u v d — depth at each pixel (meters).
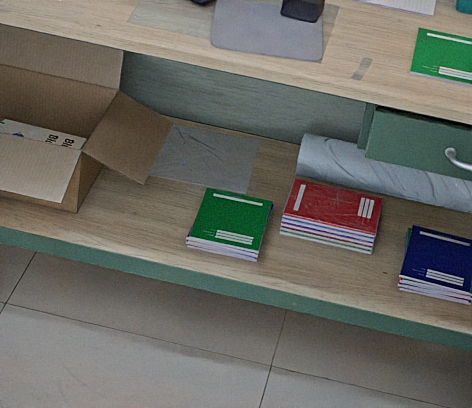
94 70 2.983
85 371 2.790
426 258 2.819
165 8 2.556
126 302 3.002
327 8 2.655
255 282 2.723
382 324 2.701
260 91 3.223
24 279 3.022
